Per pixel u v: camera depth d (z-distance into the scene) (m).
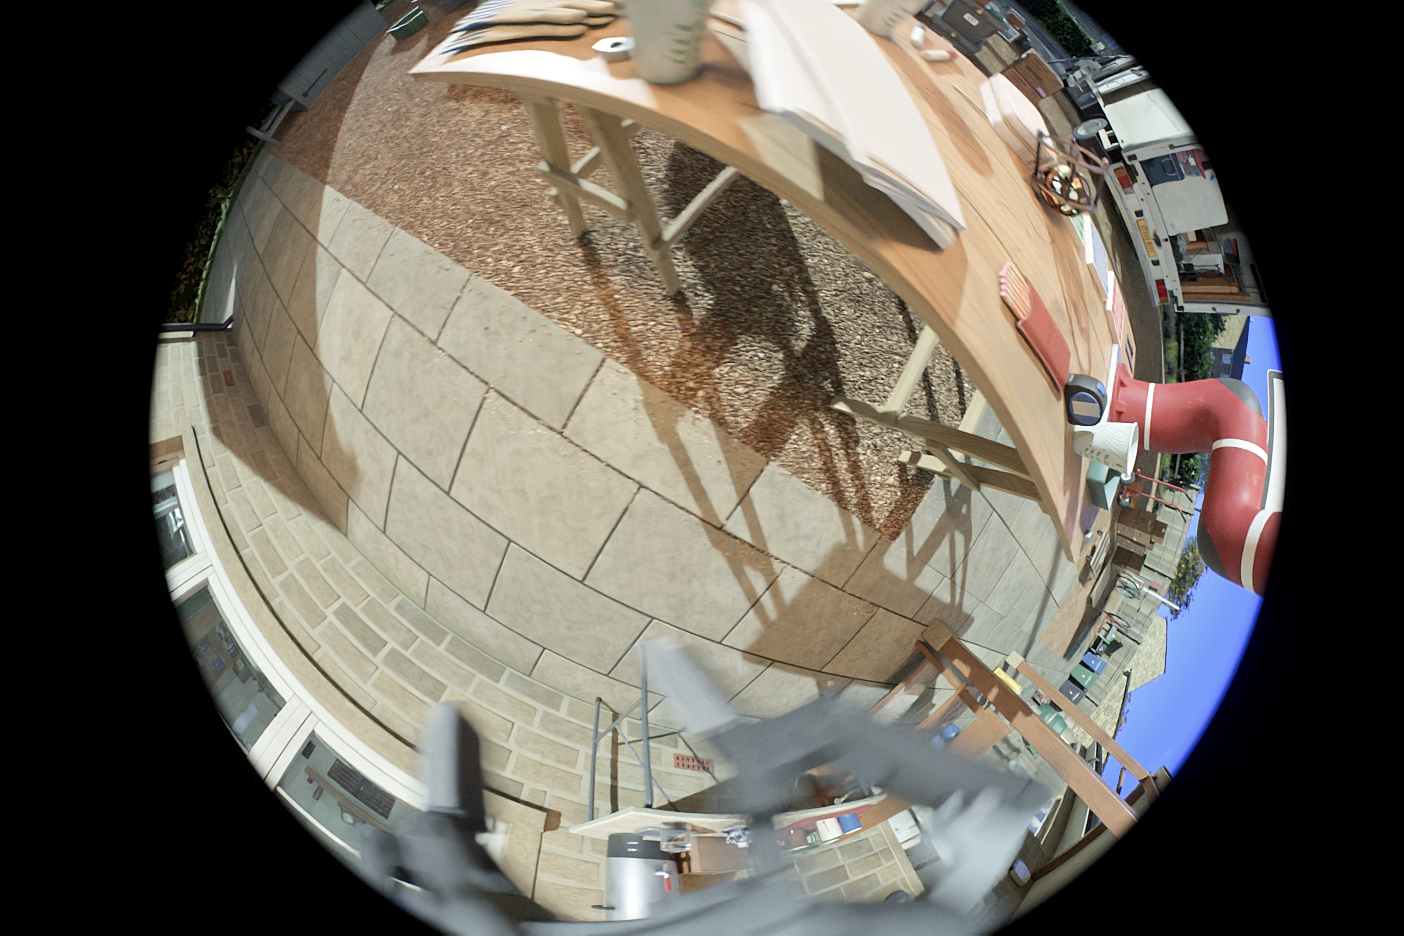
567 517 0.974
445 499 0.898
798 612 1.168
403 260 0.699
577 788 0.671
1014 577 1.445
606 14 0.101
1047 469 0.284
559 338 0.871
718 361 0.952
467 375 0.842
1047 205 0.217
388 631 0.709
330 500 0.783
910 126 0.134
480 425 0.879
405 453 0.841
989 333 0.232
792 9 0.062
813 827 0.596
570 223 0.707
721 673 1.187
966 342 0.230
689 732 0.053
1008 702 0.675
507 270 0.801
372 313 0.710
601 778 0.776
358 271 0.647
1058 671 2.941
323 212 0.463
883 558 1.179
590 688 1.127
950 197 0.172
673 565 1.053
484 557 0.957
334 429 0.746
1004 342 0.237
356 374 0.738
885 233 0.203
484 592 0.980
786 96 0.081
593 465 0.956
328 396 0.714
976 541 1.277
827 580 1.155
